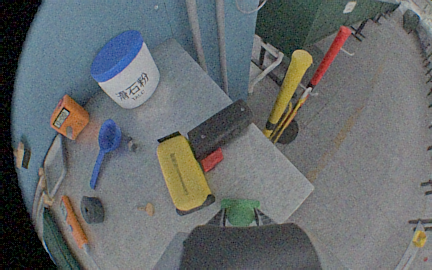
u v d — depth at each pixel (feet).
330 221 3.016
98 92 0.728
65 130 0.429
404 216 3.068
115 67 0.452
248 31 1.636
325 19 2.139
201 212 0.580
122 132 0.659
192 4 0.783
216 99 0.824
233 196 0.633
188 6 0.788
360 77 5.319
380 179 3.602
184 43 1.158
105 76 0.441
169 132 0.710
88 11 0.299
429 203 3.266
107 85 0.489
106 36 0.543
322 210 3.128
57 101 0.379
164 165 0.522
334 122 4.191
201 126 0.634
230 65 1.927
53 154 0.385
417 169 3.918
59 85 0.355
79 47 0.393
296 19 2.132
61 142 0.432
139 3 0.579
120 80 0.519
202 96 0.821
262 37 3.012
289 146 3.718
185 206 0.474
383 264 2.301
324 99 4.489
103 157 0.572
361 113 4.511
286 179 0.695
